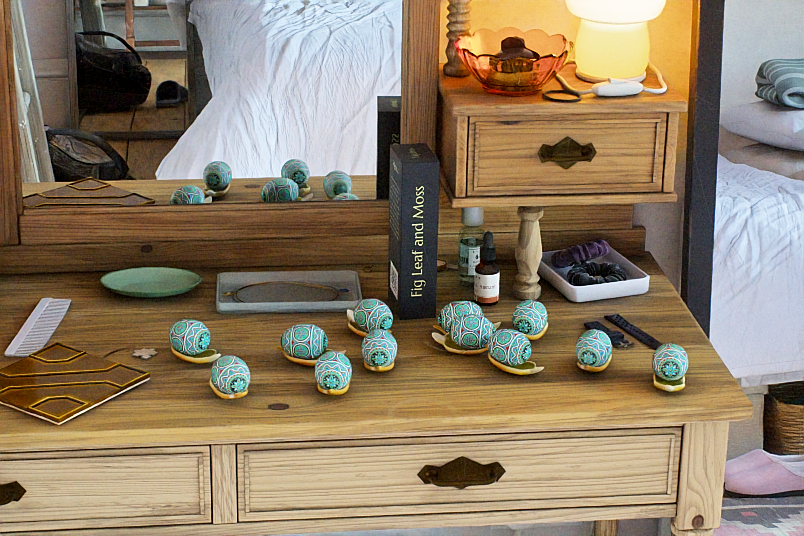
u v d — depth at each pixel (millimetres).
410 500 2144
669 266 2632
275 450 2097
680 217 2606
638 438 2146
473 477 2140
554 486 2159
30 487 2081
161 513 2112
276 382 2160
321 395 2129
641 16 2307
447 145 2362
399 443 2115
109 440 2042
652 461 2162
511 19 2471
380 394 2134
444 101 2378
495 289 2381
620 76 2349
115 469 2085
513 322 2268
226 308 2368
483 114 2263
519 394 2139
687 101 2543
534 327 2258
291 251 2501
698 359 2240
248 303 2371
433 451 2123
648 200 2335
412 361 2222
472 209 2410
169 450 2084
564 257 2445
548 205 2324
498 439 2128
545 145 2297
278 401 2112
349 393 2135
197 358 2186
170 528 2120
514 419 2091
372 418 2074
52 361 2182
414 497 2143
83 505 2097
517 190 2317
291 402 2110
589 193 2335
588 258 2448
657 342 2280
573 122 2290
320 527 2142
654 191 2339
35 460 2067
